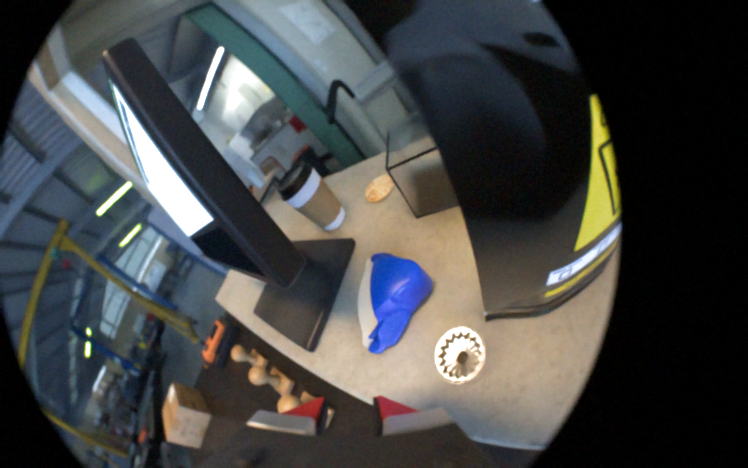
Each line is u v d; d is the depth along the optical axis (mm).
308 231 399
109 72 72
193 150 105
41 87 237
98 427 3600
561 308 66
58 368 3032
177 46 2396
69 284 4400
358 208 320
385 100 1826
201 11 820
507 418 61
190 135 104
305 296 277
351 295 237
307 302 267
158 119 92
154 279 10926
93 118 358
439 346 104
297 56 1102
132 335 9360
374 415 69
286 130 3150
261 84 3153
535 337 75
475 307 126
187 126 103
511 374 77
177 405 365
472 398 89
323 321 235
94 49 386
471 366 90
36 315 2199
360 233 286
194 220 173
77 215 3309
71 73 275
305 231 408
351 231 303
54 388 2403
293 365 337
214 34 881
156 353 3654
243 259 146
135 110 85
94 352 7366
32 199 1456
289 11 1130
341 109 1325
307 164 292
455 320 134
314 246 329
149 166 156
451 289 151
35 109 796
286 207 560
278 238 135
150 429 1527
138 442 1495
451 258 166
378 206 287
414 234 215
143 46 1791
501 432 58
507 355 87
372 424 185
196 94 4137
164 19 651
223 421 363
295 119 2743
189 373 2910
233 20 964
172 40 2098
